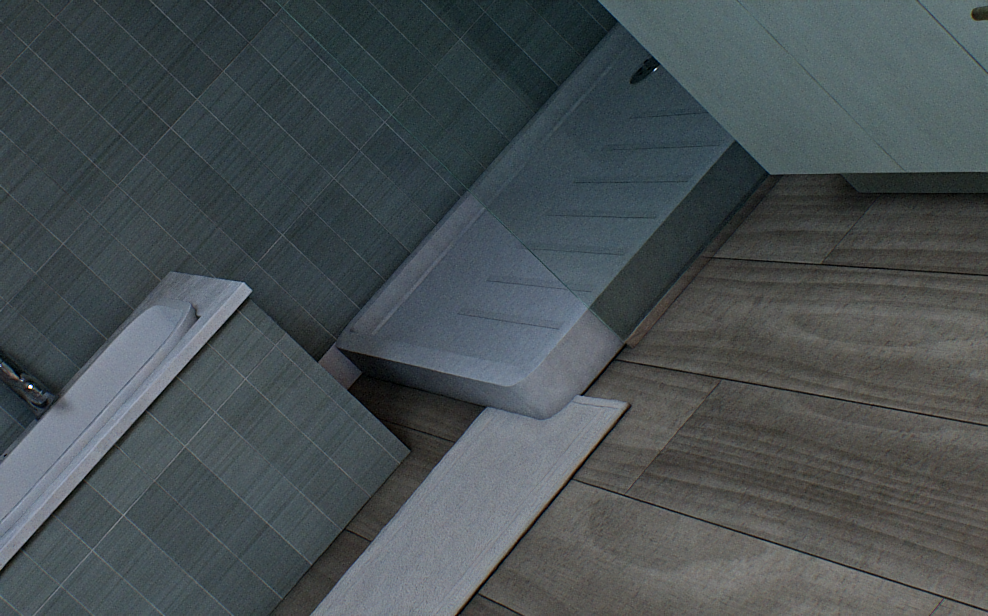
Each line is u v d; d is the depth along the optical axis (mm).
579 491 3158
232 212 4269
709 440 2966
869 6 2529
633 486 3037
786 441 2801
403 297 4309
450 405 3816
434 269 4309
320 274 4309
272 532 3736
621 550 2923
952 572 2322
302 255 4301
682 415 3085
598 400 3320
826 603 2458
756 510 2729
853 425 2703
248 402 3728
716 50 2939
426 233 4360
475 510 3367
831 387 2817
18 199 4173
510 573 3131
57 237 4189
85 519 3662
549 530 3138
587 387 3403
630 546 2912
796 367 2932
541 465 3306
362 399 4204
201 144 4255
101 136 4210
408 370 3907
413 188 4354
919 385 2656
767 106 2967
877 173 3089
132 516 3681
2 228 4165
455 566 3269
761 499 2740
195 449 3706
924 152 2734
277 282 4288
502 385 3438
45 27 4187
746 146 3135
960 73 2503
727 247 3406
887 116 2727
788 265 3188
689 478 2928
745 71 2926
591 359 3404
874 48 2605
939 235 2904
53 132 4189
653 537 2882
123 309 4218
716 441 2948
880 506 2521
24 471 4025
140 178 4227
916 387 2657
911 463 2539
